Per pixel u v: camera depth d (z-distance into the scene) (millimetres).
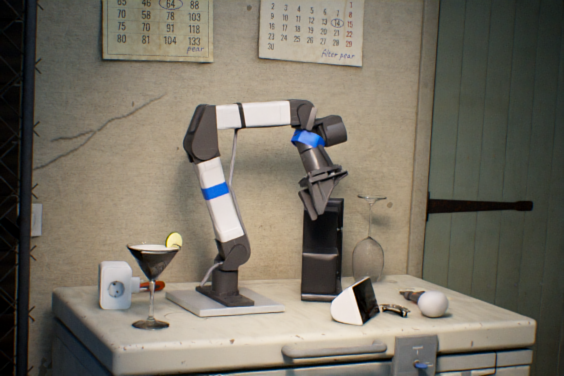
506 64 3120
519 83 3148
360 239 2977
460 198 3106
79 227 2625
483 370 2374
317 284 2498
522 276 3240
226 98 2752
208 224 2771
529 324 2401
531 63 3159
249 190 2811
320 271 2495
